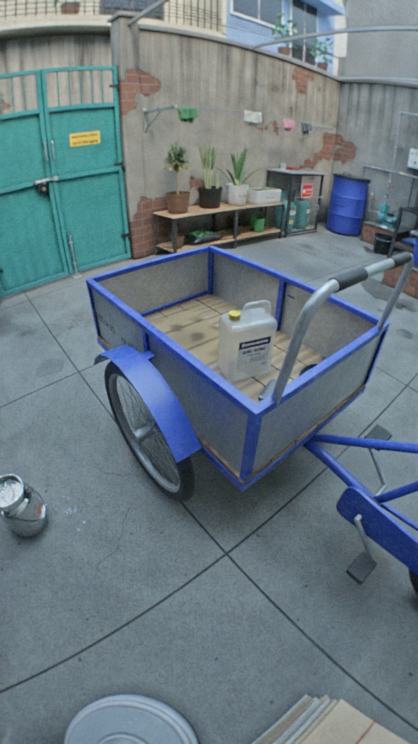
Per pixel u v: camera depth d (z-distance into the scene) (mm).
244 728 662
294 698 730
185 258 1582
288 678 786
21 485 1110
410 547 811
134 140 2720
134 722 587
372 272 649
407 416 1683
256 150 3676
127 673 798
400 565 1057
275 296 1446
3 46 2256
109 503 1300
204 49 2479
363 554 945
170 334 1475
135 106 2508
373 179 4271
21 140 2152
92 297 1352
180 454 924
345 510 998
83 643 862
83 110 2313
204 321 1564
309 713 546
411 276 2866
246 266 1509
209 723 678
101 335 1469
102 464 1454
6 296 2898
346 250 3995
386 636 854
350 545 1146
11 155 2176
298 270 3305
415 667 742
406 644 816
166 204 3389
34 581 1014
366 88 3503
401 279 872
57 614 930
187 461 983
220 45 2528
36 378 1923
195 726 669
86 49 2897
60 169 2523
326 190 4938
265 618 952
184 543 1176
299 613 958
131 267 1411
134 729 570
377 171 4151
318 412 1027
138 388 933
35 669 763
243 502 1316
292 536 1192
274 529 1219
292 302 1382
